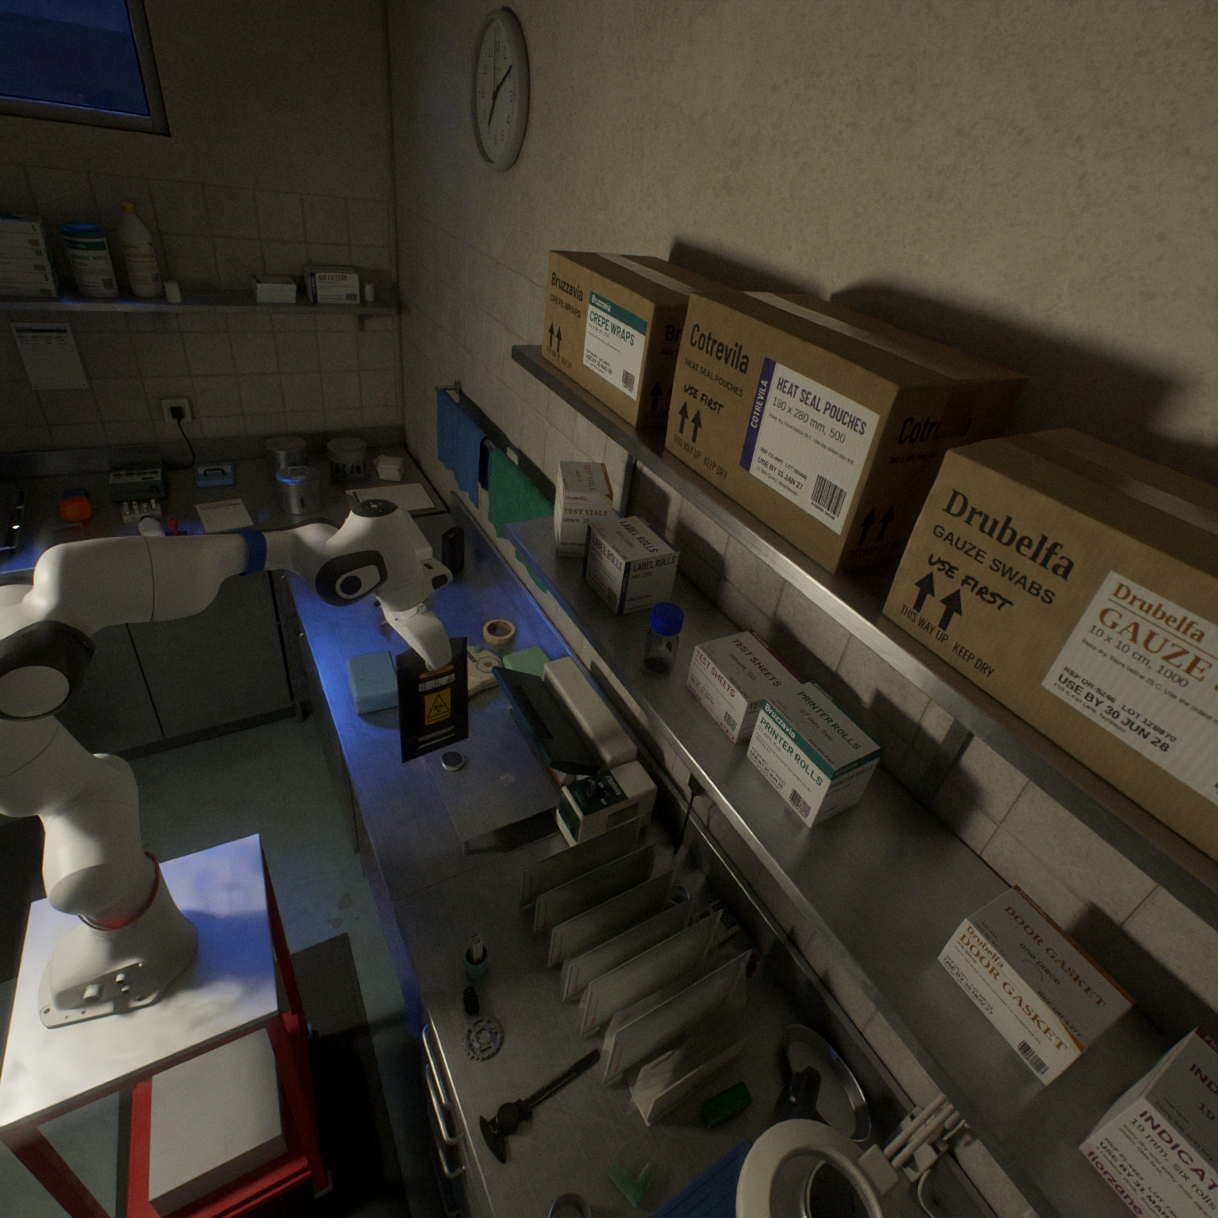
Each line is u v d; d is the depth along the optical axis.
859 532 0.698
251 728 2.783
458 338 2.237
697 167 1.125
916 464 0.685
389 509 1.067
